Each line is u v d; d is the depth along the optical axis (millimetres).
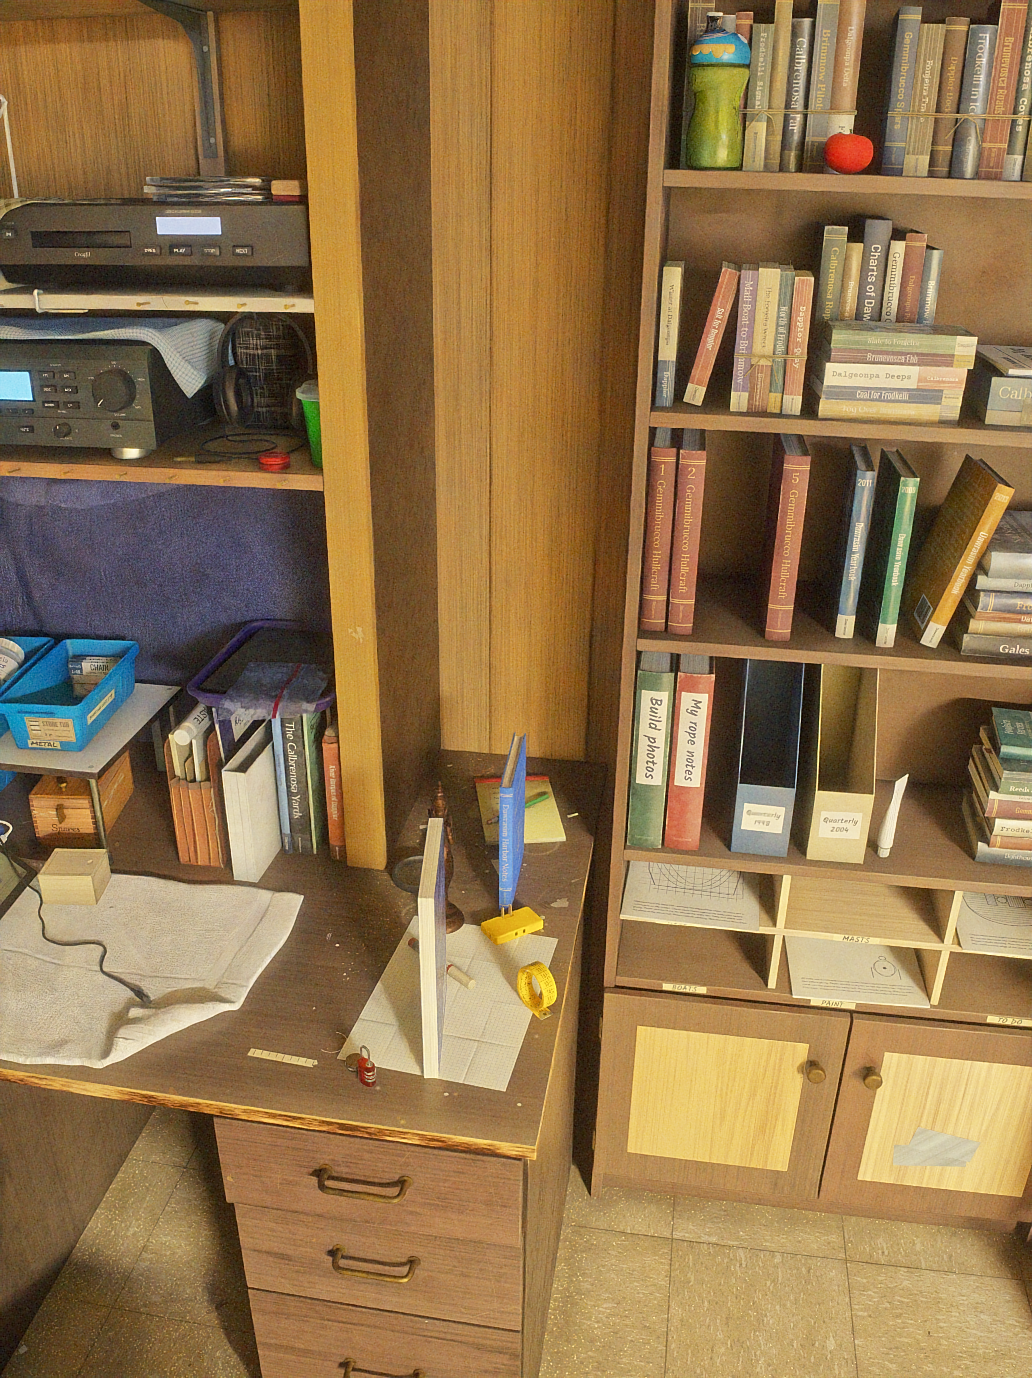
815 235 1590
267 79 1643
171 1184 2079
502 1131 1265
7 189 1770
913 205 1567
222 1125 1312
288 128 1668
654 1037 1860
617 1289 1895
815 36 1369
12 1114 1726
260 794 1676
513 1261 1358
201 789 1682
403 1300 1424
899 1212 2009
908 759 1923
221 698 1610
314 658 1744
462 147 1650
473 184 1669
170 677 1945
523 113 1617
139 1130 2179
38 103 1706
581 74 1584
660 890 1856
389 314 1513
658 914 1797
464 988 1484
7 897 1615
